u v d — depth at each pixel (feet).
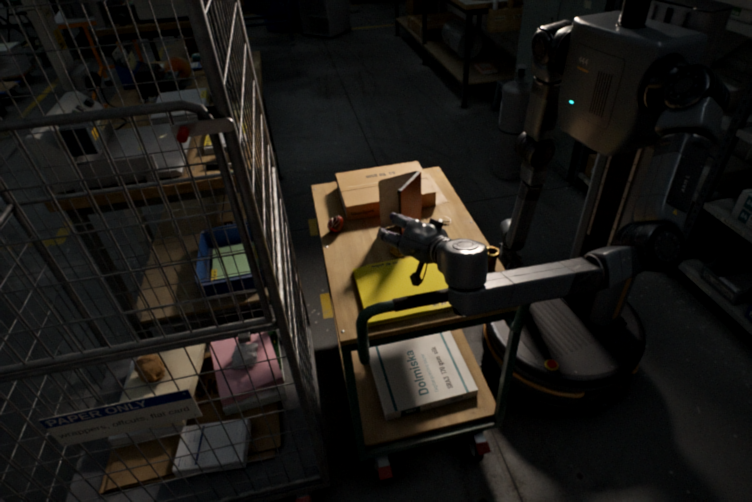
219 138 2.324
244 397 5.203
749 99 5.792
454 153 11.320
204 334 3.086
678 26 3.623
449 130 12.339
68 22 11.543
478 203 9.580
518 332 3.750
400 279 4.078
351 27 21.149
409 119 12.984
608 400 5.767
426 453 5.497
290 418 5.203
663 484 5.124
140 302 6.648
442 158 11.144
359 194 4.952
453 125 12.573
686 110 3.202
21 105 14.933
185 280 6.980
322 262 8.292
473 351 6.635
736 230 6.299
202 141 5.998
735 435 5.528
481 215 9.243
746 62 7.352
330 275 4.229
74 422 3.296
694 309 7.103
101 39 18.596
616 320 5.736
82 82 6.242
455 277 2.756
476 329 6.951
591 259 3.173
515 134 9.588
